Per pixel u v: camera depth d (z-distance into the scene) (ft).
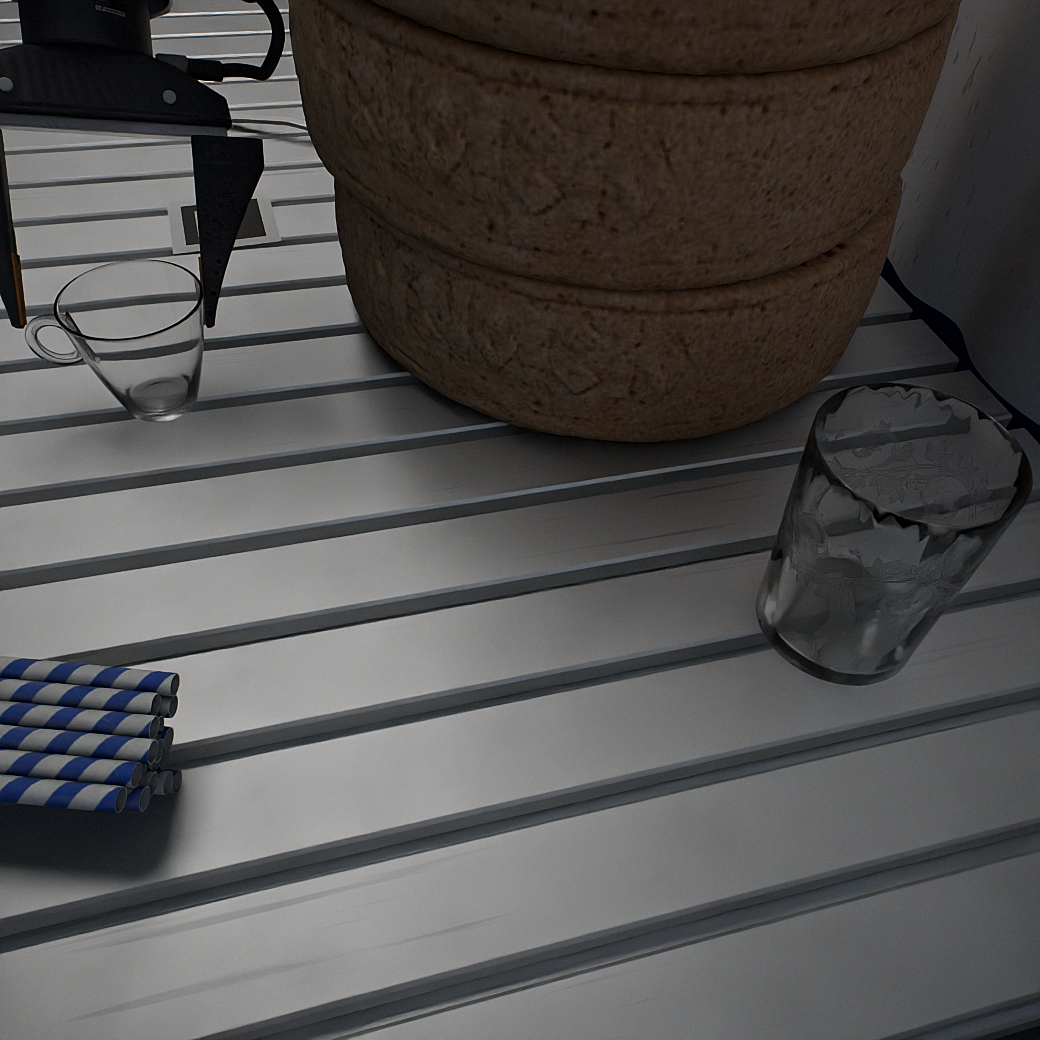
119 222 1.858
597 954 0.972
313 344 1.611
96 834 0.997
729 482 1.419
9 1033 0.865
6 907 0.942
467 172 1.130
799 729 1.125
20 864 0.972
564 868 0.994
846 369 1.631
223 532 1.302
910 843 1.032
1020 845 1.078
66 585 1.226
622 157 1.066
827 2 0.960
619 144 1.056
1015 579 1.311
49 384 1.505
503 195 1.133
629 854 1.008
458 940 0.938
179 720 1.096
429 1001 0.934
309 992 0.899
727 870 1.001
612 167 1.076
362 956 0.924
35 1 1.249
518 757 1.082
